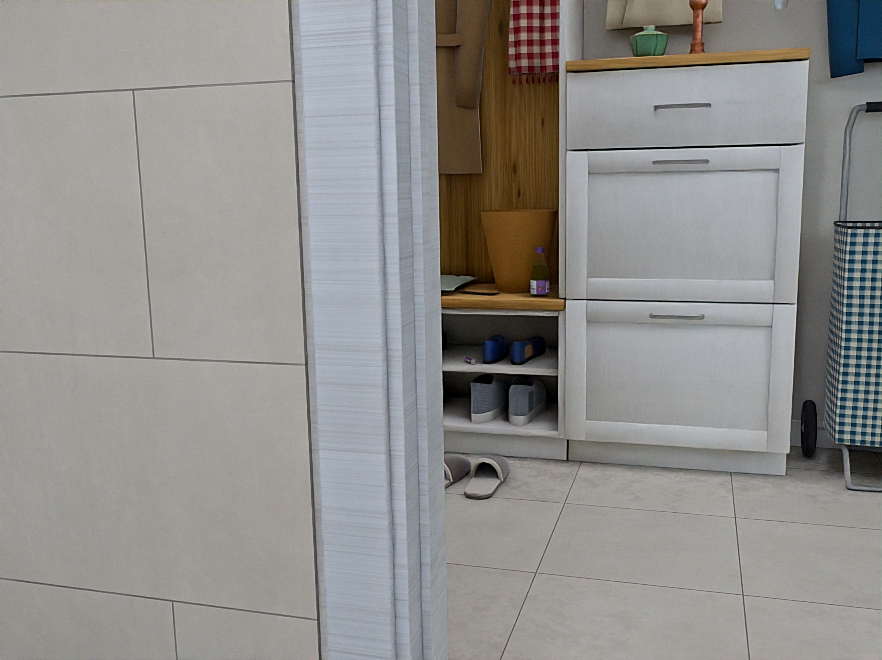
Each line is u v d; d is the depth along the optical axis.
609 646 1.511
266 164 0.934
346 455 0.959
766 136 2.147
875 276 2.136
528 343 2.532
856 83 2.398
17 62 0.998
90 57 0.971
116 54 0.962
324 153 0.907
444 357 2.624
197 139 0.951
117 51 0.961
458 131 2.588
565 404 2.403
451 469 2.314
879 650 1.481
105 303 1.020
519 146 2.664
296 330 0.957
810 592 1.689
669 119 2.203
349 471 0.961
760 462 2.351
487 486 2.253
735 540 1.934
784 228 2.170
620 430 2.372
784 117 2.129
